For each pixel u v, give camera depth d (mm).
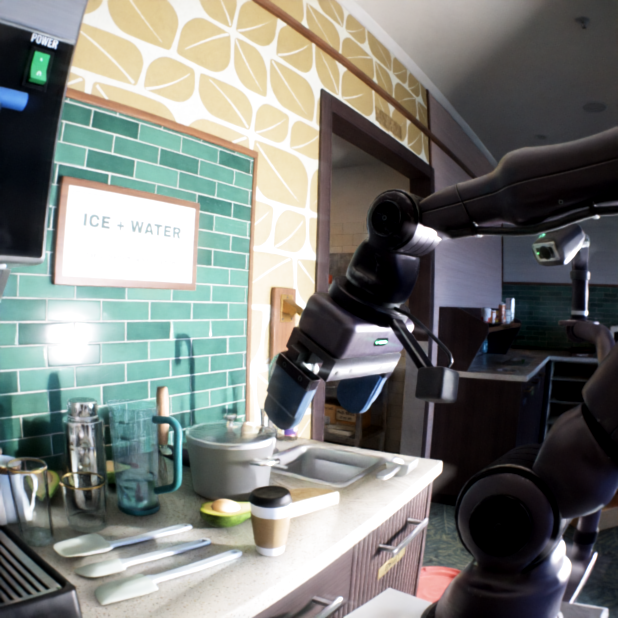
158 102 1214
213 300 1423
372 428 3950
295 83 1737
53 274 977
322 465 1349
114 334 1134
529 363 3393
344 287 408
